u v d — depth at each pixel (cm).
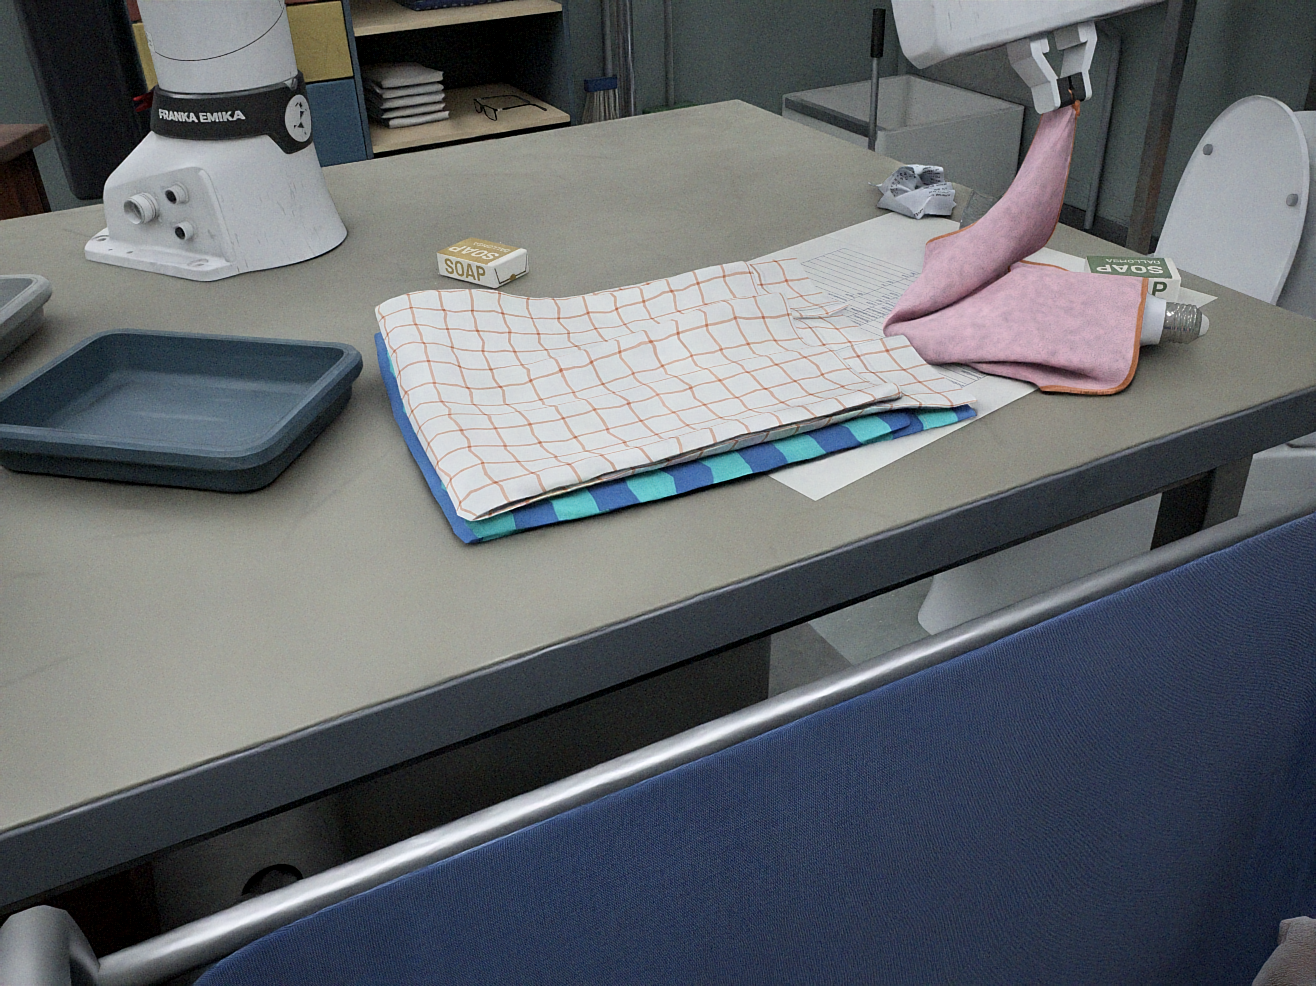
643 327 82.3
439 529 64.7
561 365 76.5
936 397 72.9
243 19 91.9
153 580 61.5
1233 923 89.3
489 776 117.0
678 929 57.6
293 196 99.6
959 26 70.4
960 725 60.8
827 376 74.9
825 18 379.9
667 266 97.3
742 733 56.0
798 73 384.4
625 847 53.4
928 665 60.2
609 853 53.1
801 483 67.3
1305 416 76.5
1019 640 60.1
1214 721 74.4
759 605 61.0
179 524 66.0
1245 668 72.9
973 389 76.5
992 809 66.0
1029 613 62.7
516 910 52.1
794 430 69.0
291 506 67.2
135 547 64.2
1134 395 75.1
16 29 281.7
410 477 69.5
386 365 77.1
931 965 71.5
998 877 70.7
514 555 62.3
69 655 56.4
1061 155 76.9
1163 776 74.6
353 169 124.5
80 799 48.3
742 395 73.1
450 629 57.1
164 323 90.7
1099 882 76.7
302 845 124.7
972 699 60.3
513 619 57.6
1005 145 354.5
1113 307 76.6
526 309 82.9
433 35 319.2
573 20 342.5
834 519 64.1
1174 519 88.5
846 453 70.0
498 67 331.2
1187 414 72.7
